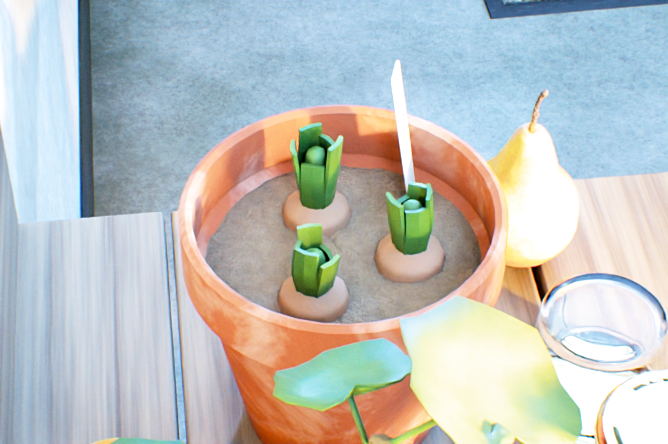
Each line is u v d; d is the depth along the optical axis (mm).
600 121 2399
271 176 879
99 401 918
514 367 585
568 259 1002
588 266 997
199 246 838
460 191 863
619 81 2466
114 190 2287
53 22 1836
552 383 586
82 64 2262
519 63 2495
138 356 943
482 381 573
